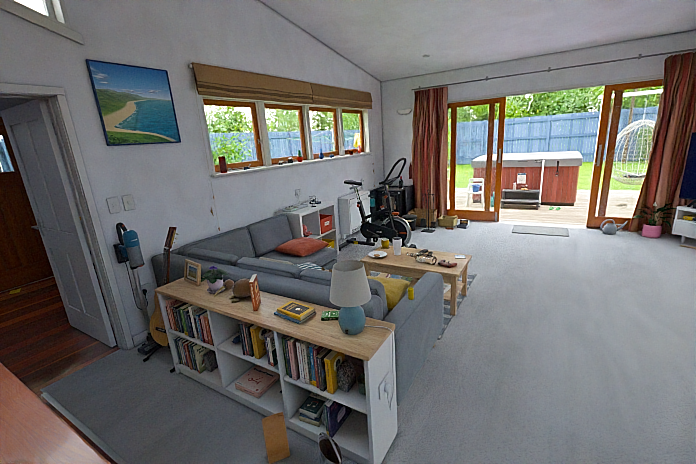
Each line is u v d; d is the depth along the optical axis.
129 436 1.929
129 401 2.203
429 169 6.023
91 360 2.676
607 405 1.916
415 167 6.143
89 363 2.639
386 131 6.438
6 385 0.706
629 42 4.375
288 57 4.113
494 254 4.350
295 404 1.902
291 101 4.138
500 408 1.946
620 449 1.654
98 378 2.453
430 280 2.296
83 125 2.398
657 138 4.422
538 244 4.607
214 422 1.987
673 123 4.243
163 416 2.058
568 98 14.307
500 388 2.096
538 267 3.855
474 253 4.434
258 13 3.659
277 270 2.239
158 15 2.771
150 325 2.624
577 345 2.452
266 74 3.833
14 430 0.586
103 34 2.455
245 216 3.747
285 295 2.045
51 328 3.228
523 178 6.903
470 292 3.370
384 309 1.934
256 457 1.745
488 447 1.712
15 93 2.086
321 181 4.919
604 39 4.353
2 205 4.167
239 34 3.471
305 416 1.839
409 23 4.062
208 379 2.238
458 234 5.304
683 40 4.123
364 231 4.769
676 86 4.182
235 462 1.725
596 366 2.228
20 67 2.095
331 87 4.859
